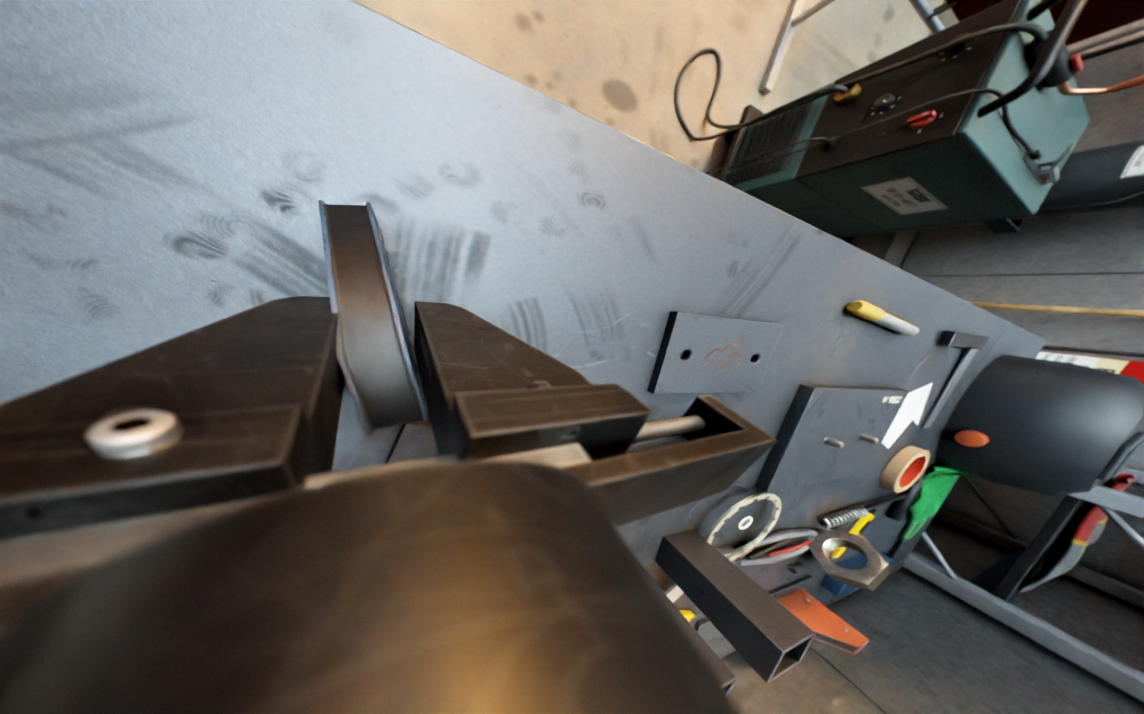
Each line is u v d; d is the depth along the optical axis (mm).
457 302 175
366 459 182
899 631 636
